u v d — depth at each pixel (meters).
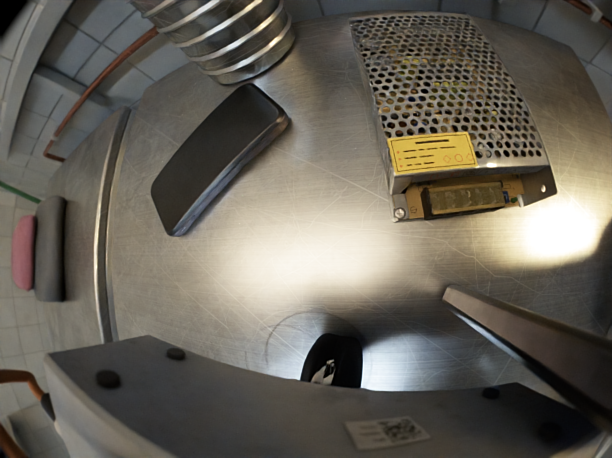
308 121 0.159
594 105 0.098
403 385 0.134
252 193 0.165
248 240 0.163
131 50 0.161
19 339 0.360
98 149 0.245
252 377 0.057
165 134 0.196
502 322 0.056
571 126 0.110
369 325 0.142
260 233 0.161
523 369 0.114
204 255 0.172
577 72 0.101
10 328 0.317
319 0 0.180
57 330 0.288
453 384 0.126
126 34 0.147
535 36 0.113
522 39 0.118
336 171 0.152
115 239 0.207
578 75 0.101
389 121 0.105
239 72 0.162
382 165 0.144
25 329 0.418
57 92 0.162
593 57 0.108
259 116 0.152
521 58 0.120
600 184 0.102
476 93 0.095
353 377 0.108
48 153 0.290
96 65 0.169
